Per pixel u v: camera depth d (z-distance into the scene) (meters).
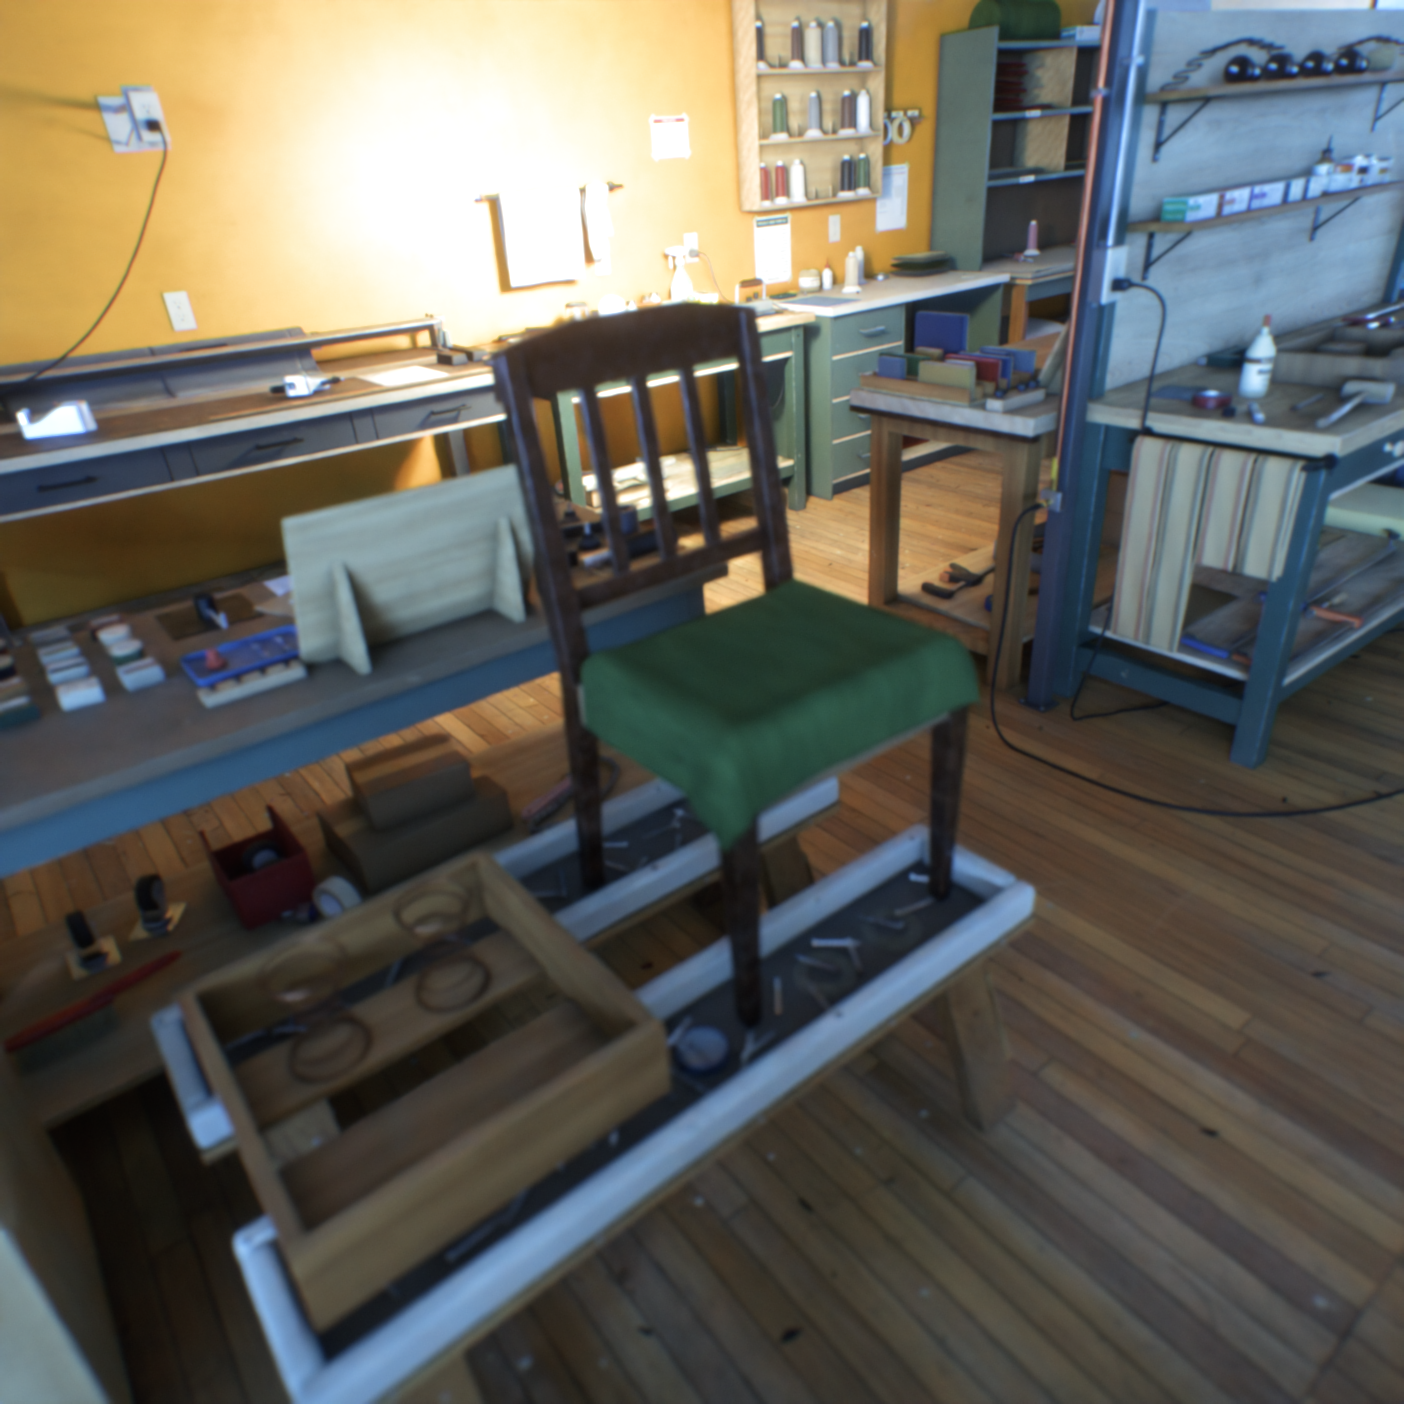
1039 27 4.942
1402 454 2.433
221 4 3.144
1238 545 2.288
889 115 4.846
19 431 2.854
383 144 3.545
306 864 2.023
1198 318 2.779
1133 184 2.400
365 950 1.503
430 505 1.652
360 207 3.567
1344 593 2.863
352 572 1.655
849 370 4.501
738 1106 1.287
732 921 1.362
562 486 4.182
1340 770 2.533
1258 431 2.226
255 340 3.380
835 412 4.537
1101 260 2.300
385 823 2.103
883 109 4.675
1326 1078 1.738
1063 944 2.051
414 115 3.576
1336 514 3.374
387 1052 1.362
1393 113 3.036
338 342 3.432
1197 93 2.192
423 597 1.799
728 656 1.447
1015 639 2.920
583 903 1.638
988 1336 1.400
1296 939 2.028
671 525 1.577
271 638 1.862
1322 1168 1.593
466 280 3.880
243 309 3.451
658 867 1.708
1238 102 2.543
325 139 3.432
